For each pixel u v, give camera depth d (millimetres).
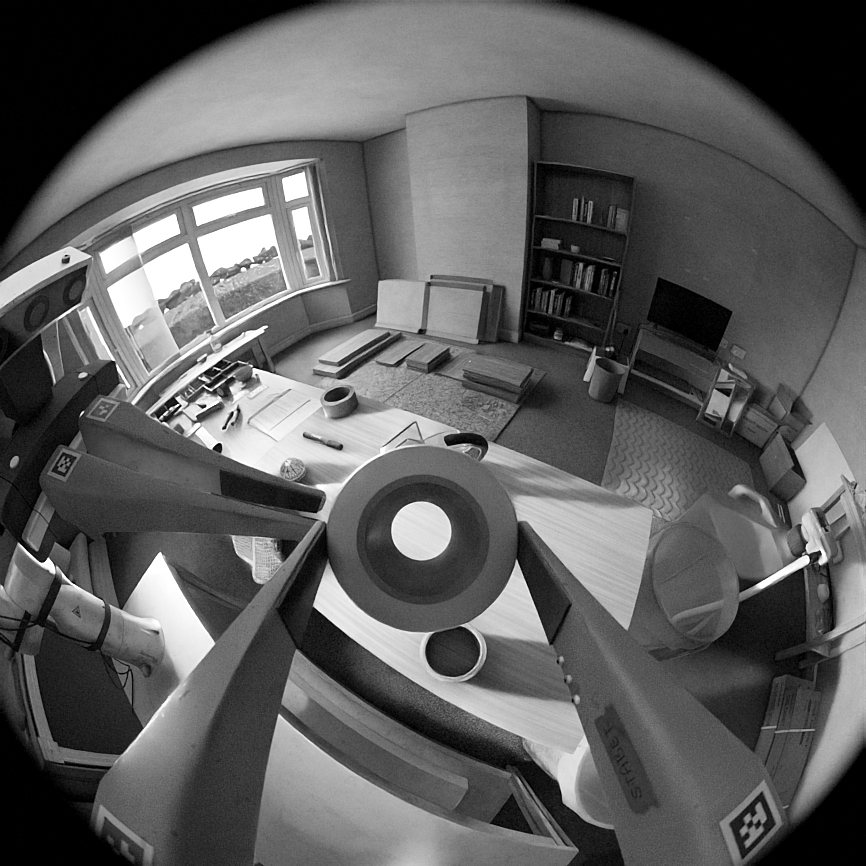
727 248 944
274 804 208
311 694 679
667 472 1454
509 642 380
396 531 513
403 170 1784
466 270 2202
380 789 264
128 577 1074
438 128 1096
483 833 200
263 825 163
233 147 717
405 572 136
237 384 1119
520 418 1791
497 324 2397
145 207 601
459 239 1977
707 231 966
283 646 58
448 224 1895
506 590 434
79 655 360
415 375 2163
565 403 1890
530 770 629
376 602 95
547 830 221
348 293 2848
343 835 187
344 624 405
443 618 96
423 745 634
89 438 57
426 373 2172
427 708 826
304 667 794
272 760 274
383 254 2788
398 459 104
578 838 362
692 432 1690
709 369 1544
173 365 1757
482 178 1415
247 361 2518
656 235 1297
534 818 290
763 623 751
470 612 97
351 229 2329
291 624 63
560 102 610
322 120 837
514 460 609
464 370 1948
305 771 271
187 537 1296
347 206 2080
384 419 716
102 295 812
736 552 556
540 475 580
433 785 483
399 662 368
